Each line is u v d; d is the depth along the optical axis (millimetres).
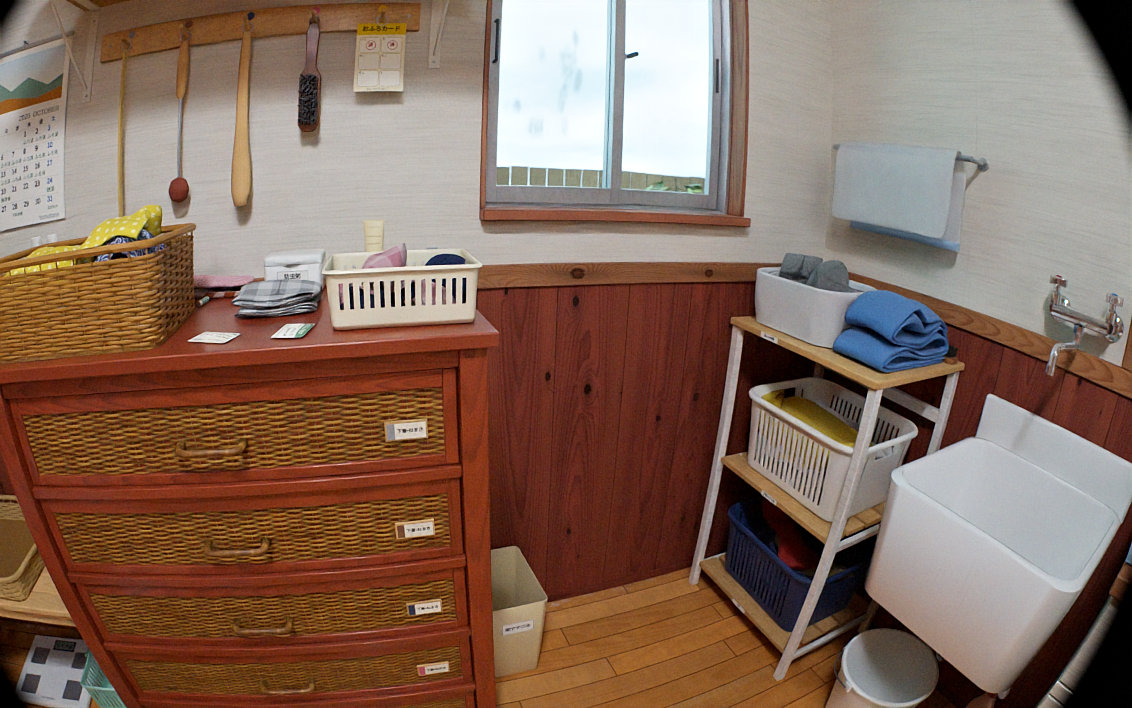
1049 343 830
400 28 977
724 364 1514
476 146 1138
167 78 865
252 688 828
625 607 1542
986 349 1013
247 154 953
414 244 1158
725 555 1624
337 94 1009
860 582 1294
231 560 752
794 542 1395
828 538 1081
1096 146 645
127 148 876
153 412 653
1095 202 680
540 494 1436
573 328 1328
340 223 1092
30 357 550
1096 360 708
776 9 1259
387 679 920
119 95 831
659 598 1578
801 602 1218
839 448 1091
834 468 1121
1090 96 624
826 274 1124
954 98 995
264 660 813
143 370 601
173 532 706
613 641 1405
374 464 781
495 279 1221
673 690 1218
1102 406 697
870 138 1294
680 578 1667
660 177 5040
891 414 1257
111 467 642
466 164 1143
